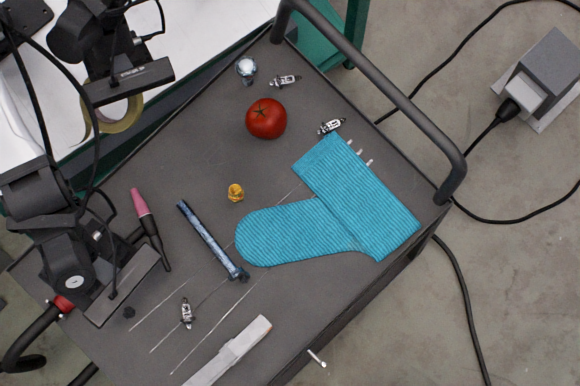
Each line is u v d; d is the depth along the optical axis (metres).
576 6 2.818
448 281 2.719
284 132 2.097
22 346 2.016
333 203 2.066
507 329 2.701
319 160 2.084
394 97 1.933
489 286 2.717
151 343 2.036
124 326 2.041
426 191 2.080
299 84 2.111
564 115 2.783
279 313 2.045
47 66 2.102
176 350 2.034
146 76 1.799
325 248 2.059
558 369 2.687
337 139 2.085
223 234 2.067
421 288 2.716
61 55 1.782
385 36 2.813
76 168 2.504
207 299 2.048
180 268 2.057
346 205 2.067
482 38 2.813
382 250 2.050
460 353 2.692
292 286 2.053
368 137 2.096
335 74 2.798
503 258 2.728
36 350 2.691
